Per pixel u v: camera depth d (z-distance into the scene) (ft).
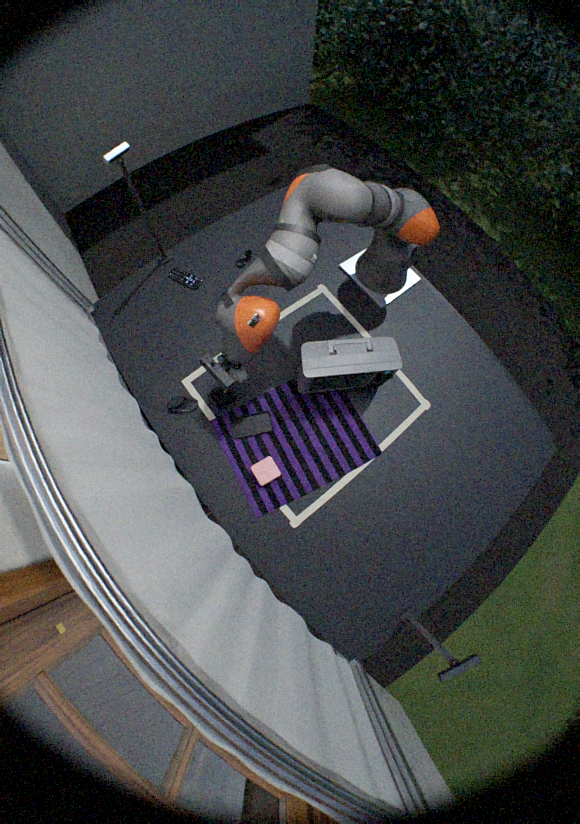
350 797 0.685
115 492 1.756
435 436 3.760
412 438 3.737
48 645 1.244
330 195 2.091
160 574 1.531
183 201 7.637
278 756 0.747
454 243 7.783
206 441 3.578
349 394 3.842
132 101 5.930
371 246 3.807
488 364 4.094
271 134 8.781
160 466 3.012
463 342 4.159
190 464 3.490
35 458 1.031
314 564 3.261
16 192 3.593
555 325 7.338
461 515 3.494
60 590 1.368
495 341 6.982
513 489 3.612
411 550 3.353
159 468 2.955
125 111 6.071
